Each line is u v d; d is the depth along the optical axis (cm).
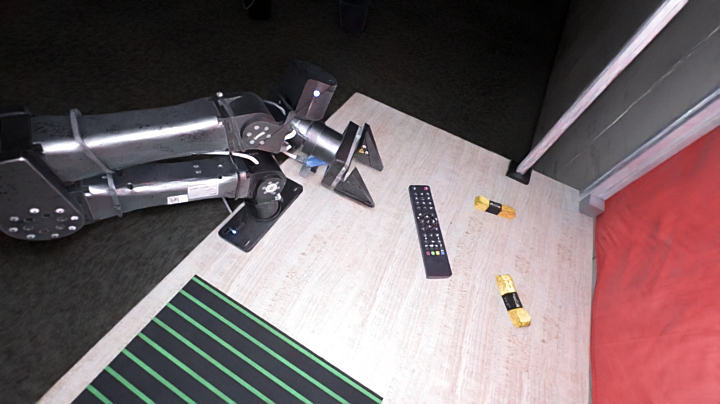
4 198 26.3
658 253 47.6
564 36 294.1
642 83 99.7
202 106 34.4
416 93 217.0
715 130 48.9
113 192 33.2
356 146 45.5
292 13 266.0
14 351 97.5
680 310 39.0
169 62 200.0
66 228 32.0
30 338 100.2
